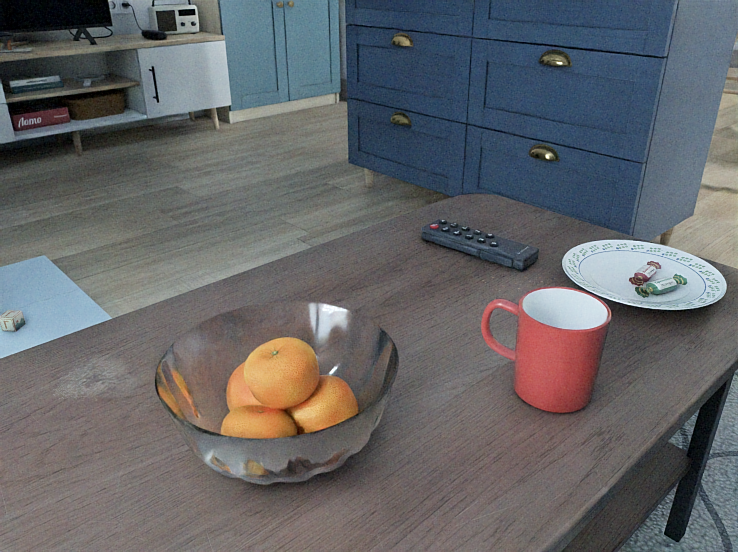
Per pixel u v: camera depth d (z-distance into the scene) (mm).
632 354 690
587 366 576
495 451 557
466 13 1876
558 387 584
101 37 3116
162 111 3107
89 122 2943
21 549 468
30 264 1905
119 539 475
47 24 2815
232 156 2953
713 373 658
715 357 684
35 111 2839
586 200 1781
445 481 526
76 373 665
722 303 790
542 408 601
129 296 1745
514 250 882
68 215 2292
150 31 3022
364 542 472
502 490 517
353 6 2216
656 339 717
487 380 650
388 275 864
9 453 558
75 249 2025
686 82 1630
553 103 1764
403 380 651
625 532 815
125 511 499
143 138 3253
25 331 1565
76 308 1666
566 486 520
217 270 1886
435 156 2158
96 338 725
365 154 2413
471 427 585
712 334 726
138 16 3286
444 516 493
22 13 2737
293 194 2480
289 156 2947
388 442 568
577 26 1636
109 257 1970
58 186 2581
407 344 711
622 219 1709
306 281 849
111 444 568
